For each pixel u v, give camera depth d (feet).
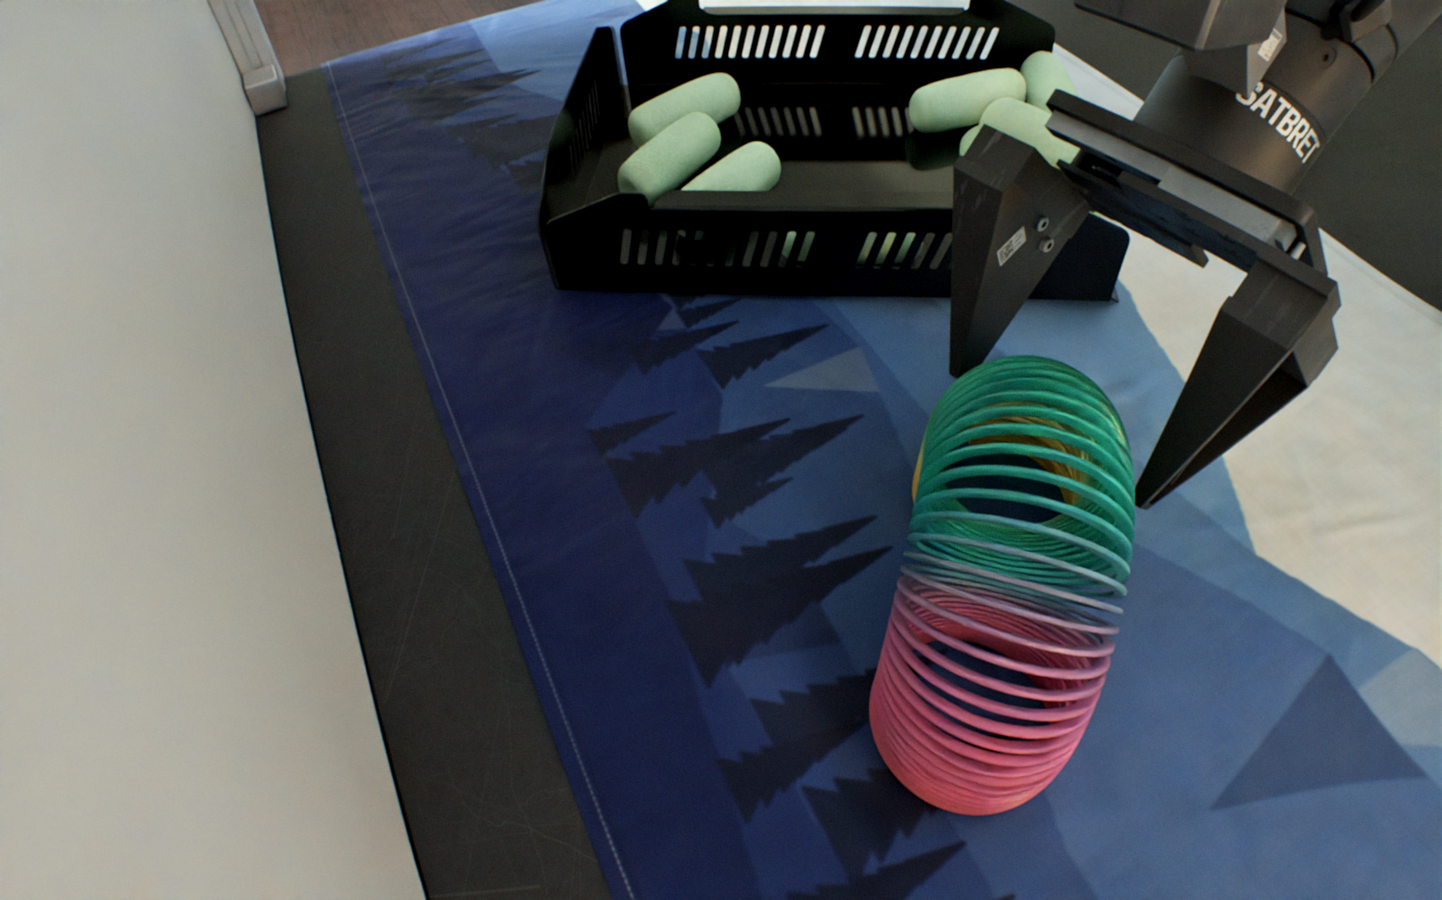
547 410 1.426
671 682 1.116
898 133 1.878
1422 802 0.977
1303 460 1.307
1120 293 1.560
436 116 2.035
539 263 1.670
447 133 1.983
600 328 1.548
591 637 1.160
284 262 1.709
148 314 0.811
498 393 1.454
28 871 0.378
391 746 1.078
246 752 0.652
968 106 1.808
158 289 0.870
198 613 0.671
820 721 1.077
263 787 0.655
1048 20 2.275
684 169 1.744
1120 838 0.972
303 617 0.961
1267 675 1.087
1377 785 0.988
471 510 1.306
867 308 1.558
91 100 0.860
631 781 1.038
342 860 0.756
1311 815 0.970
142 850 0.451
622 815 1.014
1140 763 1.027
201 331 0.985
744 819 1.006
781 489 1.306
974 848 0.976
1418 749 1.014
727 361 1.485
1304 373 0.866
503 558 1.245
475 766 1.059
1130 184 0.878
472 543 1.268
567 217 1.472
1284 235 0.787
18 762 0.391
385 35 7.693
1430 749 1.014
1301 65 0.805
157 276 0.881
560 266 1.564
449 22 7.778
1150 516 1.253
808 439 1.367
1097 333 1.497
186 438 0.801
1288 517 1.241
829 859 0.975
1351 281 1.574
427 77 2.163
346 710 0.979
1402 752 1.012
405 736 1.086
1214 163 0.822
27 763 0.396
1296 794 0.986
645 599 1.194
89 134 0.813
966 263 1.078
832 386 1.439
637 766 1.049
